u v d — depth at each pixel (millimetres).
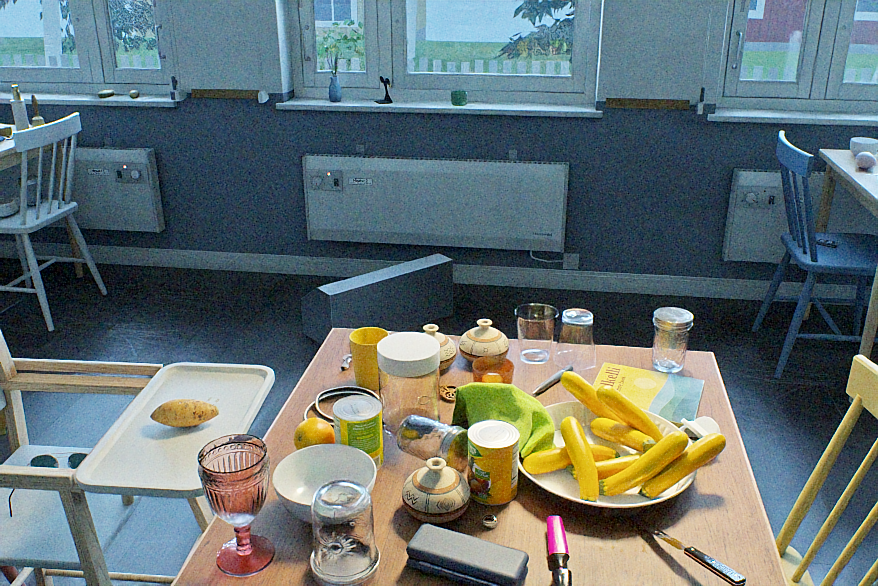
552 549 1088
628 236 3698
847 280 3621
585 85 3645
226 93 3713
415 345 1347
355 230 3787
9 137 3503
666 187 3584
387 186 3680
